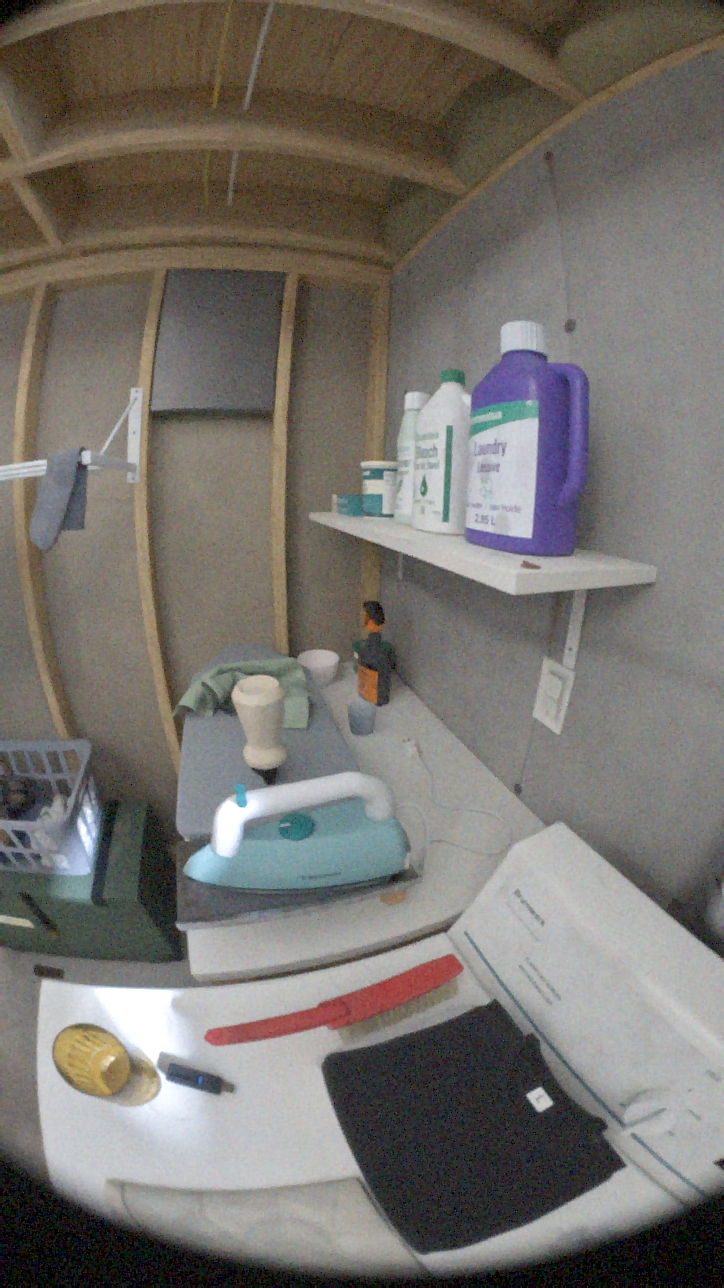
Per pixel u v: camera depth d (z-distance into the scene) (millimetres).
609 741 484
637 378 396
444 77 338
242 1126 104
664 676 406
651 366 372
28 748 882
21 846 602
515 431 399
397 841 404
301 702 746
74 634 1016
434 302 827
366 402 1211
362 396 1201
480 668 790
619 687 473
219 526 1137
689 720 367
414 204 711
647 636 431
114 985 629
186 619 1160
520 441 397
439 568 927
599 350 441
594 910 271
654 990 167
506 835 577
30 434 791
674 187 230
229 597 1200
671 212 255
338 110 430
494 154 466
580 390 352
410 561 1071
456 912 432
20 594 911
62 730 974
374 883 396
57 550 942
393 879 407
